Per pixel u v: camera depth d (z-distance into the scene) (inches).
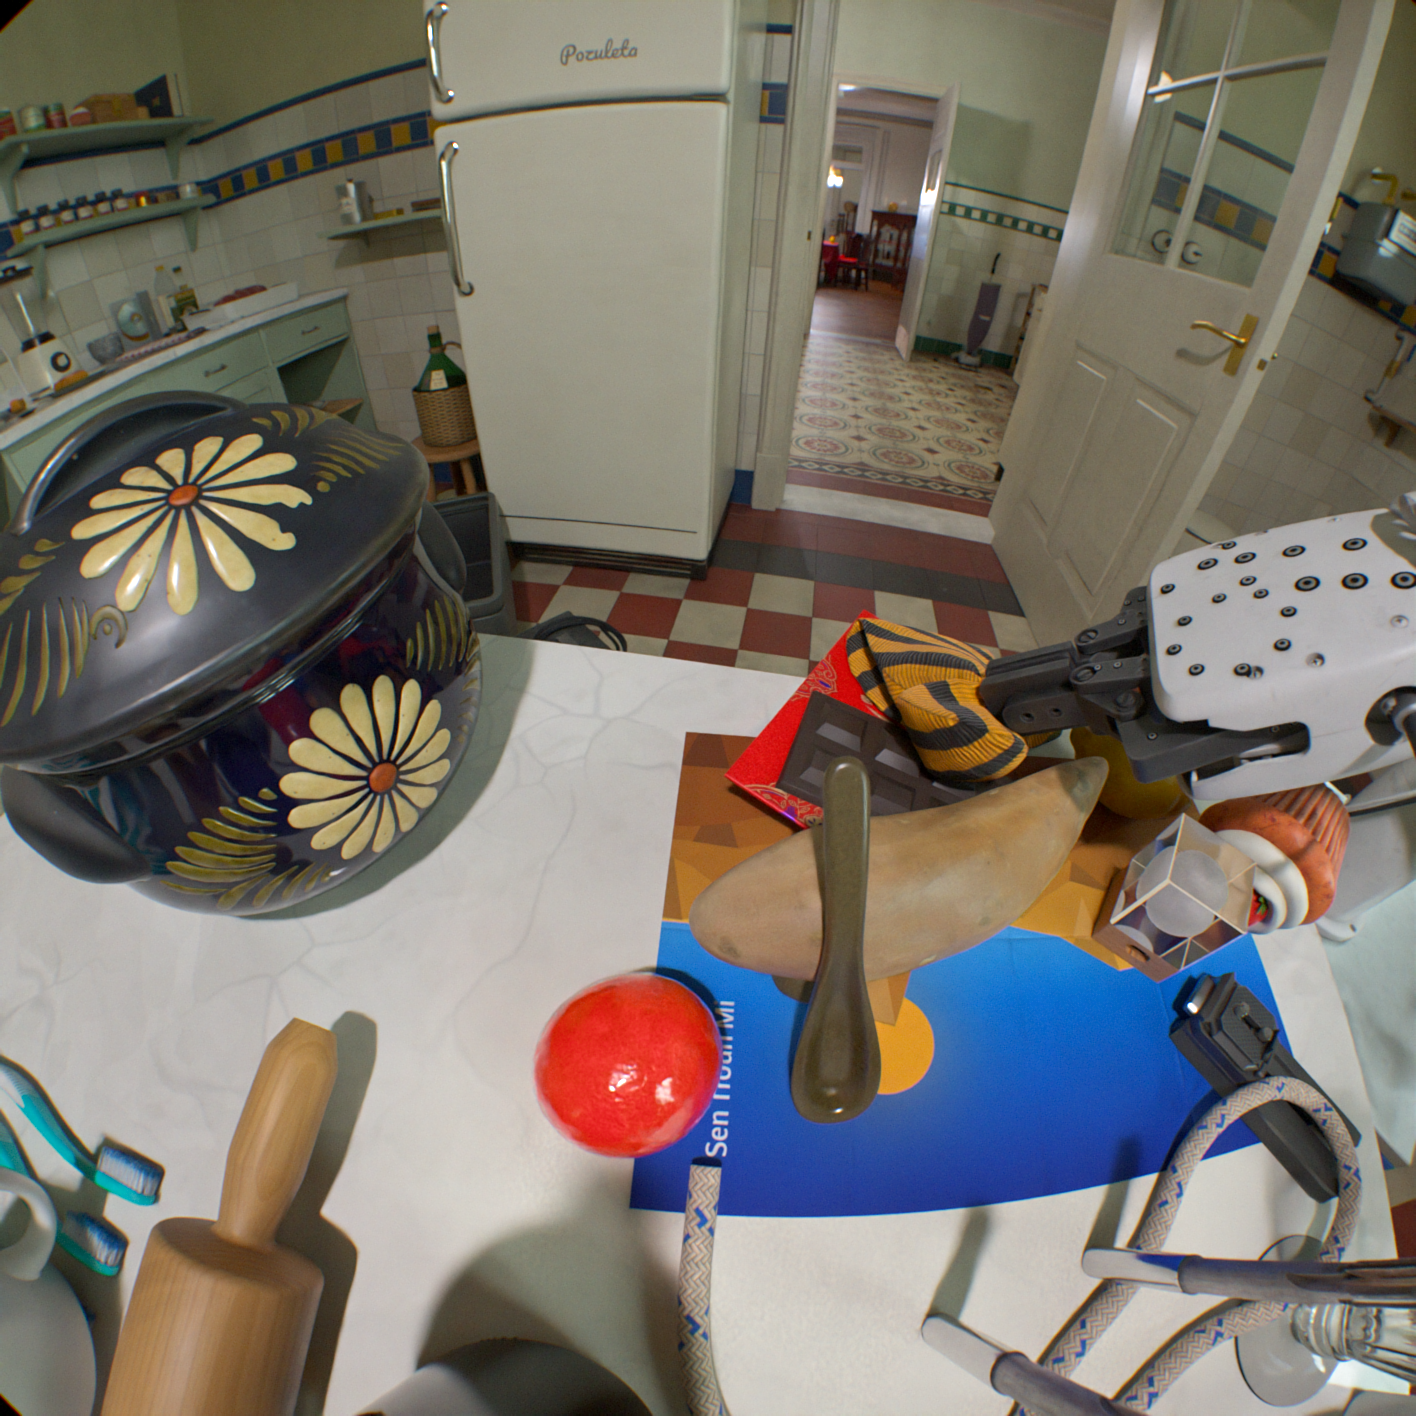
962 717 8.18
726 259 43.09
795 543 78.24
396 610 7.22
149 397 5.02
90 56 23.10
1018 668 8.64
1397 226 28.84
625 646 41.90
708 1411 3.85
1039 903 8.98
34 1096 4.68
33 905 7.02
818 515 85.12
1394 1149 8.57
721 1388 4.24
